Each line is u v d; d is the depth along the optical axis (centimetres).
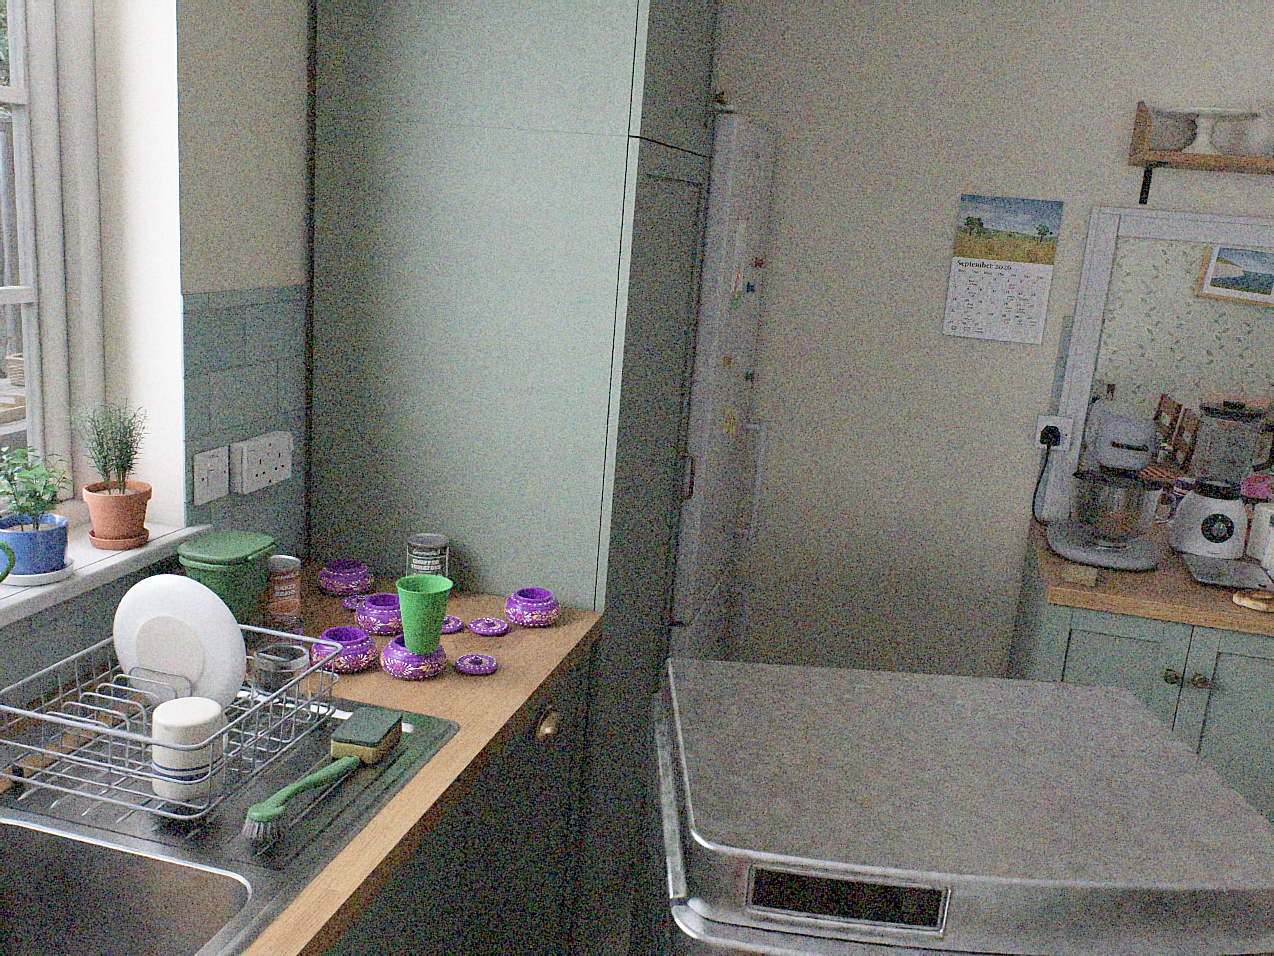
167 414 183.1
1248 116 257.6
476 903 168.0
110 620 171.5
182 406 182.0
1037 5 280.8
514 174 197.5
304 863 125.7
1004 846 129.2
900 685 172.0
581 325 200.0
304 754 150.8
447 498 213.6
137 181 175.8
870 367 309.0
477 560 214.6
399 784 143.6
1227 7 270.7
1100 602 245.9
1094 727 162.7
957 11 285.6
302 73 202.3
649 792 172.7
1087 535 271.8
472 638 193.2
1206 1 271.5
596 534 207.4
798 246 307.2
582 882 223.5
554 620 201.7
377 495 217.2
